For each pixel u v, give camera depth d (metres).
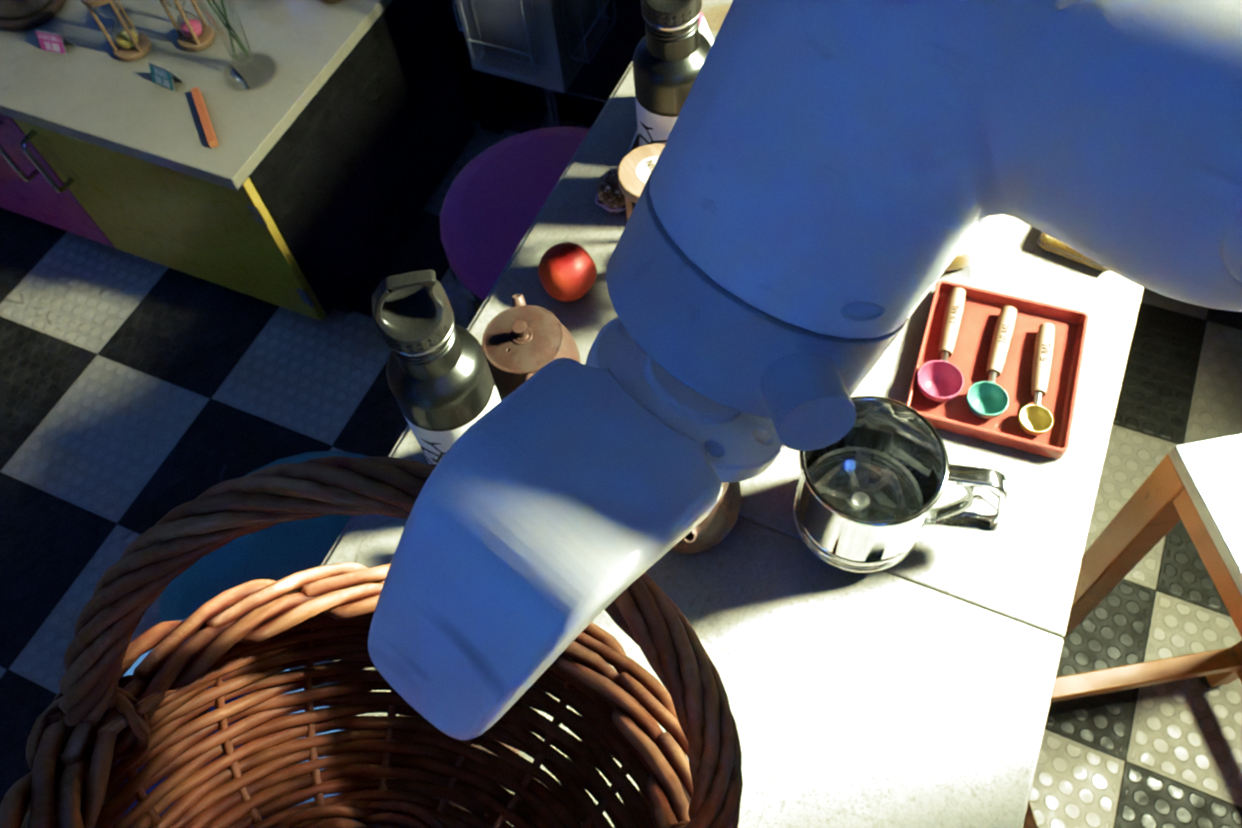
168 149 1.743
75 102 1.824
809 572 0.820
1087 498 0.836
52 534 1.932
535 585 0.219
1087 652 1.672
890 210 0.207
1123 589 1.722
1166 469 0.871
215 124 1.768
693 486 0.246
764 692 0.773
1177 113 0.190
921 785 0.731
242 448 2.001
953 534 0.828
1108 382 0.892
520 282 1.000
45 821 0.364
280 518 0.342
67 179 2.022
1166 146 0.194
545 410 0.245
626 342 0.291
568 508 0.226
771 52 0.202
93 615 0.369
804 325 0.227
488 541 0.222
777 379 0.231
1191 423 1.875
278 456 1.985
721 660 0.788
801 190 0.208
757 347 0.232
